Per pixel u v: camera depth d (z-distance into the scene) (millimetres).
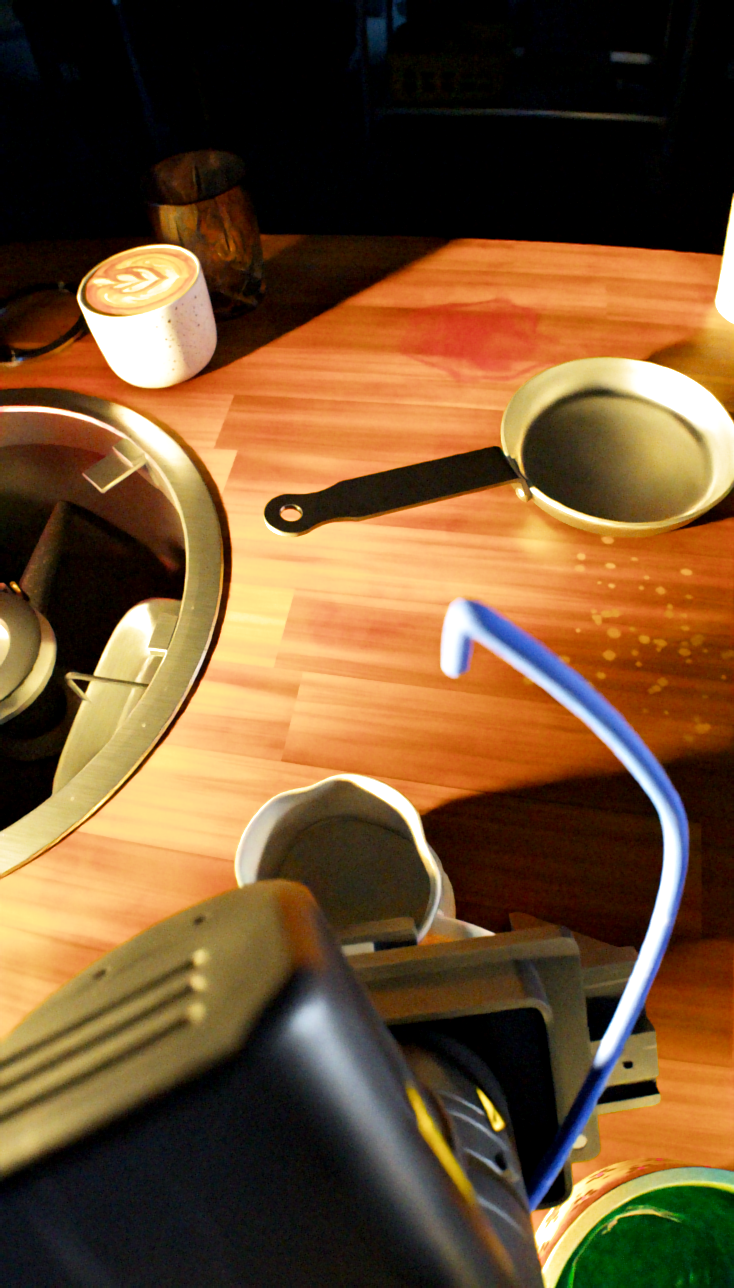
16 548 650
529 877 320
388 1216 63
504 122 1697
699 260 530
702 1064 275
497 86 1713
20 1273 56
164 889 333
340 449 461
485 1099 149
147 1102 60
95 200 2078
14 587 509
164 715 376
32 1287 56
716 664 362
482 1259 68
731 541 398
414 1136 69
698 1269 226
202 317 476
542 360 485
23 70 2811
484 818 336
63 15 2025
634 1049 197
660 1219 236
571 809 334
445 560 410
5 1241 56
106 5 2095
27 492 596
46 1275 57
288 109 2182
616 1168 225
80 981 119
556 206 1822
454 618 94
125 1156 58
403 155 1851
